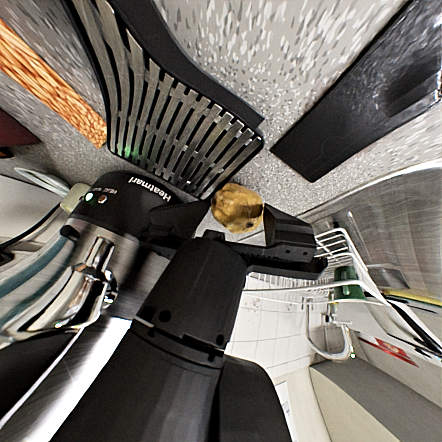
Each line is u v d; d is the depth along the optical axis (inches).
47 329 1.98
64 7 2.84
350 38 2.71
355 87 3.00
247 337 20.25
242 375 2.32
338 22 2.62
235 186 6.75
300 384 22.30
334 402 21.92
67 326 2.11
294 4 2.54
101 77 3.45
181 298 2.36
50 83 4.02
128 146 5.71
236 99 3.57
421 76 2.95
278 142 5.13
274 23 2.64
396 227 7.17
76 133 5.85
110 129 5.02
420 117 3.51
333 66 2.91
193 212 6.12
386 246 9.47
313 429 20.44
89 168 8.26
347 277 11.76
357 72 2.85
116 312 4.54
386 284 20.43
